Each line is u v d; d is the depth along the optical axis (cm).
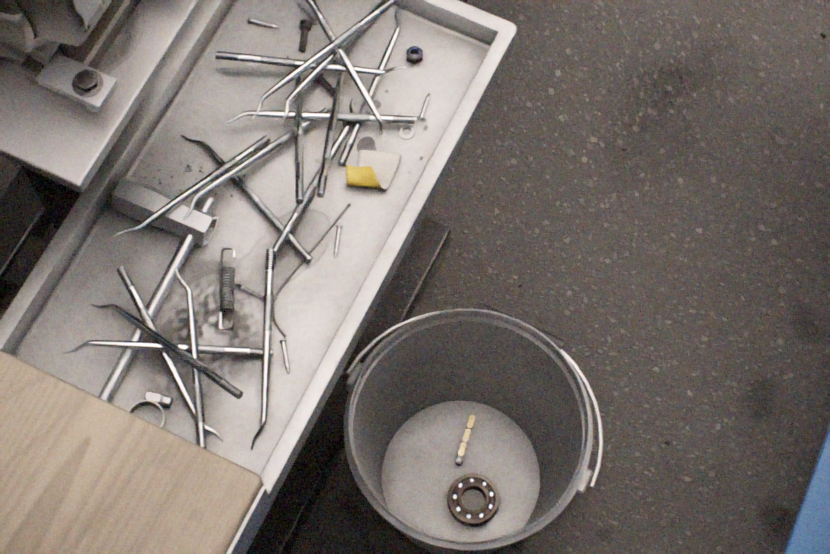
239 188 108.6
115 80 86.9
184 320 104.7
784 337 154.7
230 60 113.4
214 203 107.0
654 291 156.5
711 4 170.8
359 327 102.8
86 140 88.5
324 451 143.9
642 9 170.3
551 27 169.1
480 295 156.0
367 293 103.2
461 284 156.4
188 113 111.5
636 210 160.2
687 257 158.1
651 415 151.1
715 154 163.1
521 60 167.4
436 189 108.5
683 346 154.1
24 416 59.0
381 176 109.5
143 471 58.2
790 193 161.4
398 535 145.8
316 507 146.7
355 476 128.6
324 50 110.4
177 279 106.1
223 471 58.2
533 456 148.8
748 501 147.8
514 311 155.3
